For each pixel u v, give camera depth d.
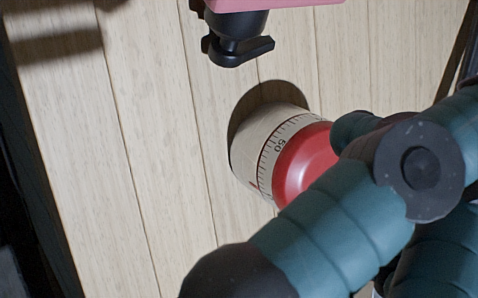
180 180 0.344
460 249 0.094
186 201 0.351
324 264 0.082
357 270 0.083
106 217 0.326
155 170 0.333
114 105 0.307
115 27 0.294
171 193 0.344
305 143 0.308
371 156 0.087
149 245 0.348
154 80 0.315
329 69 0.377
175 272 0.364
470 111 0.093
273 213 0.392
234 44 0.311
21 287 1.278
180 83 0.324
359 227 0.084
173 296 0.369
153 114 0.321
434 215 0.087
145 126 0.321
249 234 0.386
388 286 0.149
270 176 0.315
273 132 0.326
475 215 0.101
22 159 0.720
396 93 0.417
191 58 0.322
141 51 0.305
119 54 0.300
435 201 0.087
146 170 0.330
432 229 0.099
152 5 0.300
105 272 0.337
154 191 0.337
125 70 0.304
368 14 0.381
